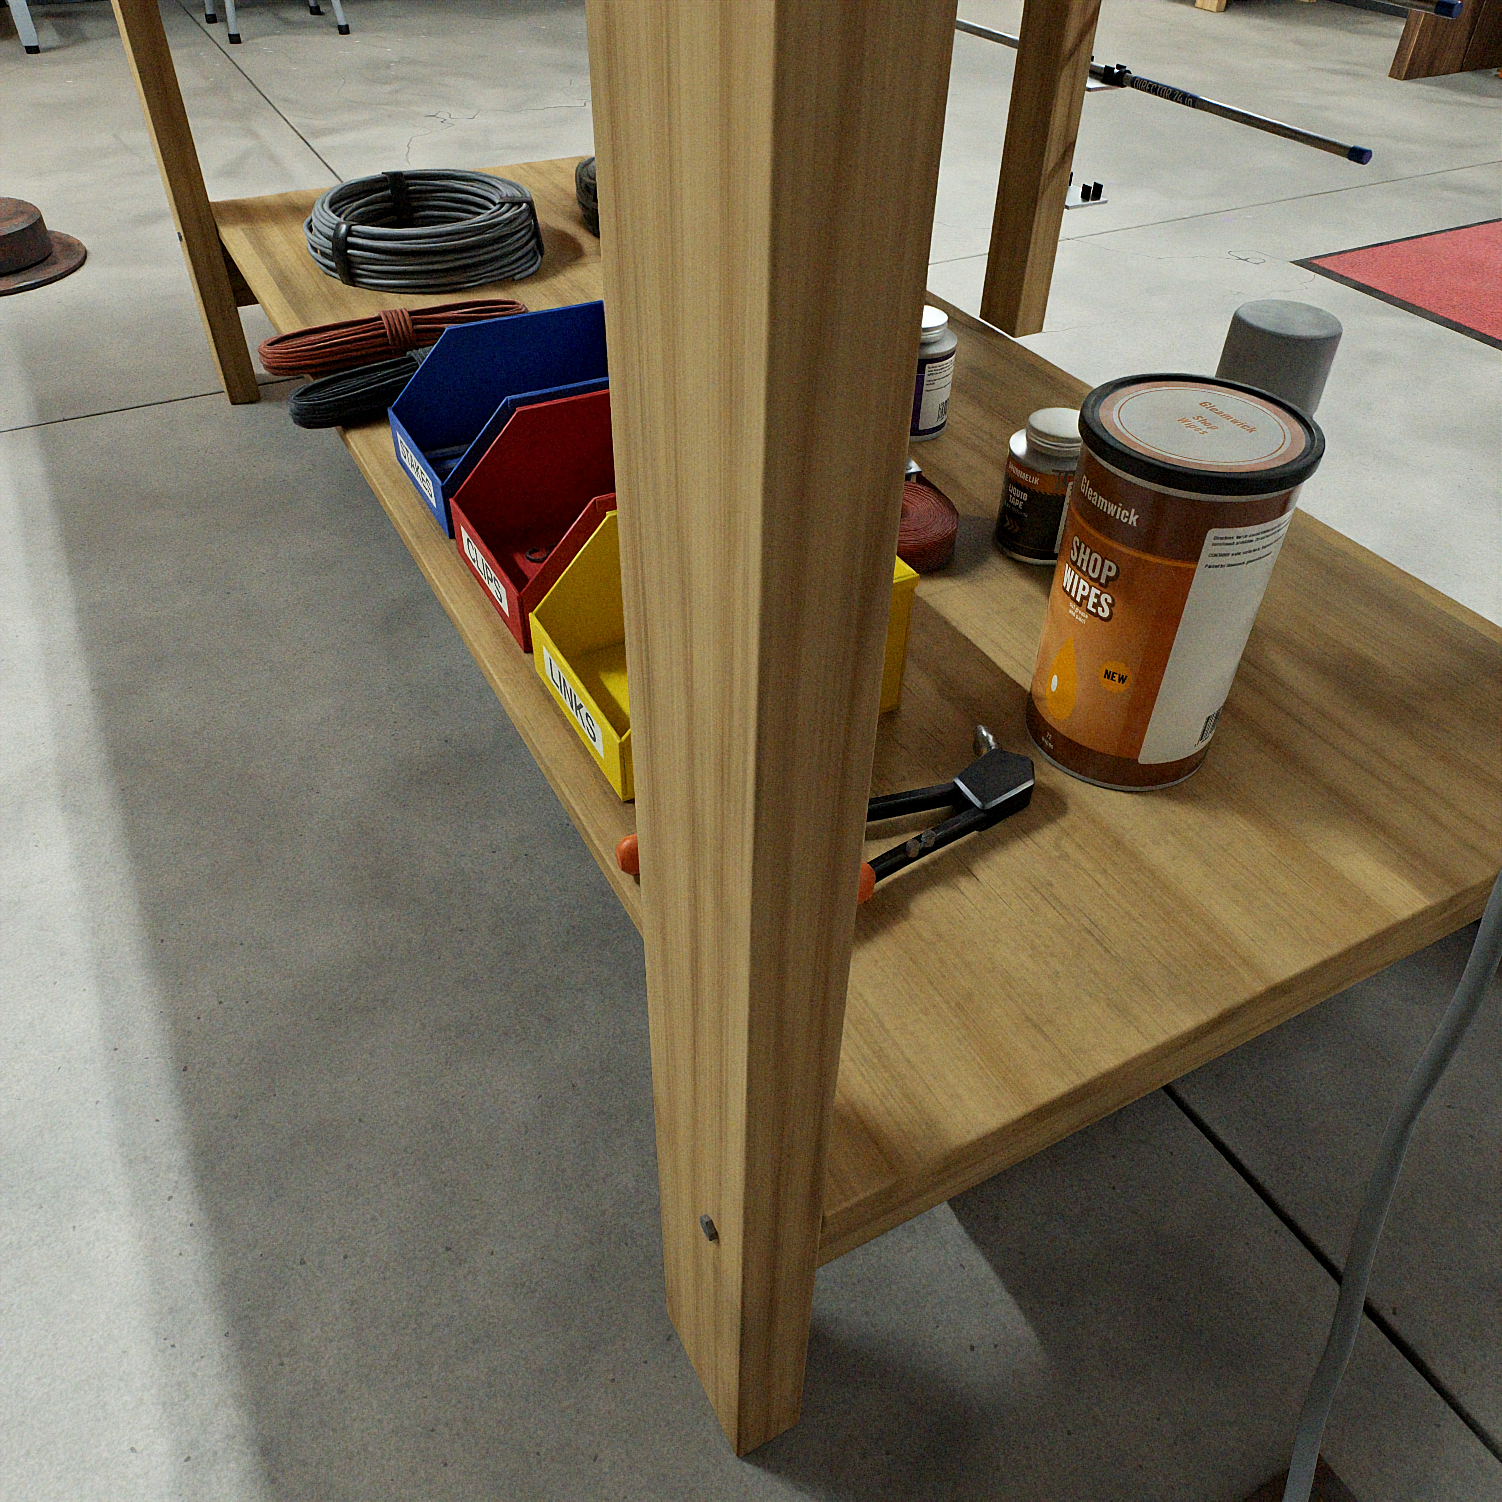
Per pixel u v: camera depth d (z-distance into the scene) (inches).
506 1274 27.76
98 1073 31.54
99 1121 30.49
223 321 58.41
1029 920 24.82
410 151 94.88
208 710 42.77
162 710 42.72
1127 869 25.97
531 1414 25.52
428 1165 29.77
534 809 39.33
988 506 37.59
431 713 42.90
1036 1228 28.86
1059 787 27.89
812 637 11.61
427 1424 25.33
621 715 29.28
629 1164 29.90
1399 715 30.16
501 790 39.97
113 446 57.36
